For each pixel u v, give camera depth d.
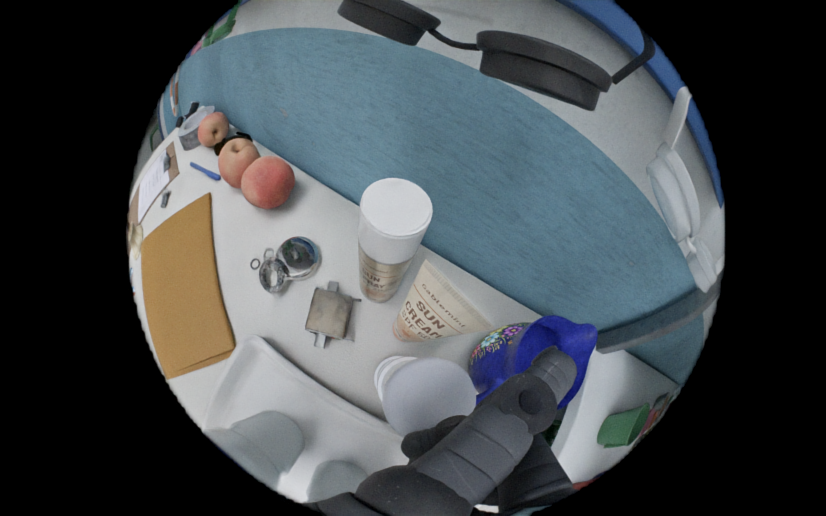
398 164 0.241
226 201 0.264
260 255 0.246
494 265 0.292
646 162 0.107
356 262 0.283
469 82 0.142
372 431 0.177
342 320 0.215
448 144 0.194
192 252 0.198
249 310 0.207
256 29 0.145
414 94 0.170
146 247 0.147
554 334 0.201
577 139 0.133
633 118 0.094
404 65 0.151
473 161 0.195
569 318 0.297
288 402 0.167
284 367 0.170
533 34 0.094
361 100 0.196
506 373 0.158
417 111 0.181
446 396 0.099
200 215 0.227
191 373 0.122
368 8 0.058
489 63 0.066
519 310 0.309
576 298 0.256
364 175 0.282
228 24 0.073
